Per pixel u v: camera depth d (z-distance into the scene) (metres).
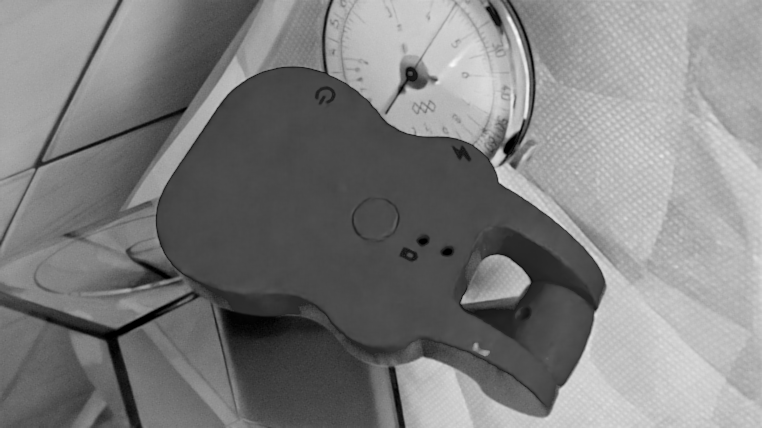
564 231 0.175
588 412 0.219
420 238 0.180
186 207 0.182
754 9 0.162
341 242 0.175
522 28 0.178
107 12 0.286
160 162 0.287
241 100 0.192
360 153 0.183
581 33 0.184
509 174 0.208
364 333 0.167
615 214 0.195
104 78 0.325
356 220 0.176
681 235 0.187
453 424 0.249
